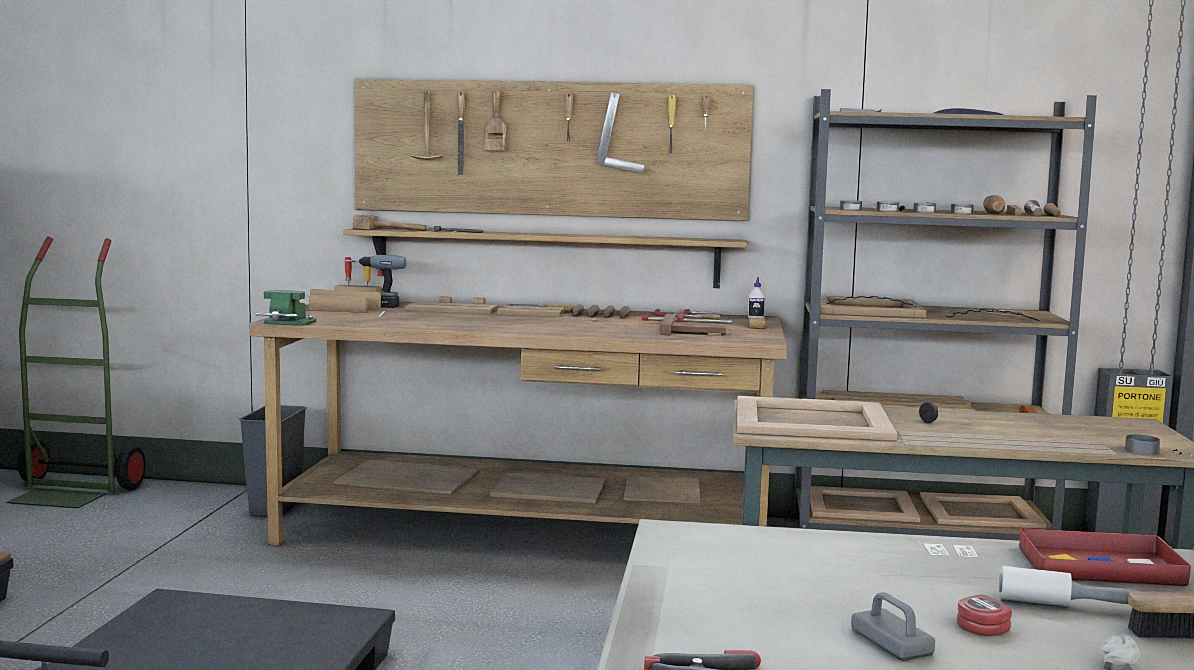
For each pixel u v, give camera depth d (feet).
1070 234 15.282
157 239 16.882
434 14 15.917
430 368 16.640
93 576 13.351
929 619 5.546
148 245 16.912
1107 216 15.191
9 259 17.223
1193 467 9.455
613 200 15.915
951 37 15.119
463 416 16.680
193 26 16.364
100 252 16.395
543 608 12.794
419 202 16.256
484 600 12.984
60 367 17.366
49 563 13.723
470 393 16.618
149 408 17.276
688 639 5.258
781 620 5.502
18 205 17.082
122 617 11.104
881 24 15.207
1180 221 15.082
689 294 16.027
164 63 16.493
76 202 16.959
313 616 11.283
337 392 16.598
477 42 15.899
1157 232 15.139
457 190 16.165
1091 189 15.168
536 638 11.980
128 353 17.193
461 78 15.996
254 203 16.620
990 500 15.625
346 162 16.366
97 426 17.426
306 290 16.706
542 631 12.163
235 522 15.492
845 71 15.349
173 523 15.371
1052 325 14.062
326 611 11.418
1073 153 15.133
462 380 16.606
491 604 12.871
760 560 6.339
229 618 11.169
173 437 17.293
